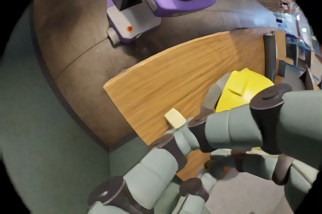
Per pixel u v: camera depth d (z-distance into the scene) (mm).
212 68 195
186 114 212
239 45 208
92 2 445
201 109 224
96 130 968
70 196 252
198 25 961
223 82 188
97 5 488
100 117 940
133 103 155
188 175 370
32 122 247
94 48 676
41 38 319
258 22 1466
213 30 1064
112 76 850
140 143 979
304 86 368
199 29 989
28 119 217
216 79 212
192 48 158
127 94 146
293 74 595
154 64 145
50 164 265
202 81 196
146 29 593
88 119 887
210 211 328
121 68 858
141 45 843
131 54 843
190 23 917
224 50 190
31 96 275
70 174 370
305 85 356
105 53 740
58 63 551
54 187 196
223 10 969
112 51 760
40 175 154
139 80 145
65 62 588
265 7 1429
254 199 245
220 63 199
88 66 715
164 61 149
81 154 593
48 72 507
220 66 203
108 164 867
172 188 543
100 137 1017
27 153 135
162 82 162
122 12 470
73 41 550
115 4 413
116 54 786
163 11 219
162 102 176
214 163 59
